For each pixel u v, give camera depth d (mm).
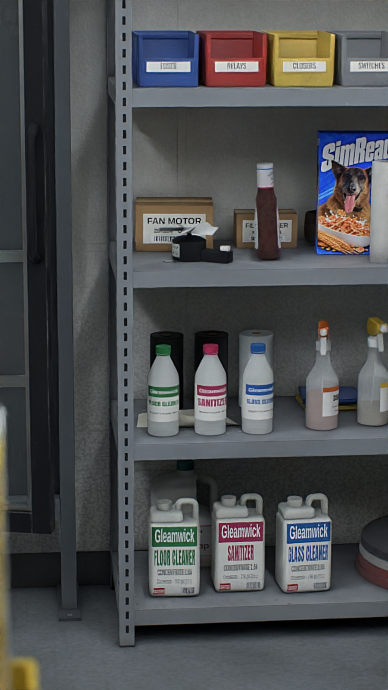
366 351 4711
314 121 4556
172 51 4320
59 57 4252
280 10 4482
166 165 4542
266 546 4805
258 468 4754
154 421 4296
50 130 4329
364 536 4598
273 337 4676
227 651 4327
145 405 4603
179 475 4605
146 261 4267
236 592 4454
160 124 4516
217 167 4557
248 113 4533
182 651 4326
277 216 4267
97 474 4711
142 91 4045
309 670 4213
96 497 4725
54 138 4335
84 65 4462
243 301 4645
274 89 4078
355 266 4210
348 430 4367
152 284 4150
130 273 4136
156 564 4392
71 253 4364
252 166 4566
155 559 4389
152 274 4145
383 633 4445
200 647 4352
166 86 4112
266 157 4564
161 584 4405
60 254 4362
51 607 4615
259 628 4476
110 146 4511
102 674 4186
